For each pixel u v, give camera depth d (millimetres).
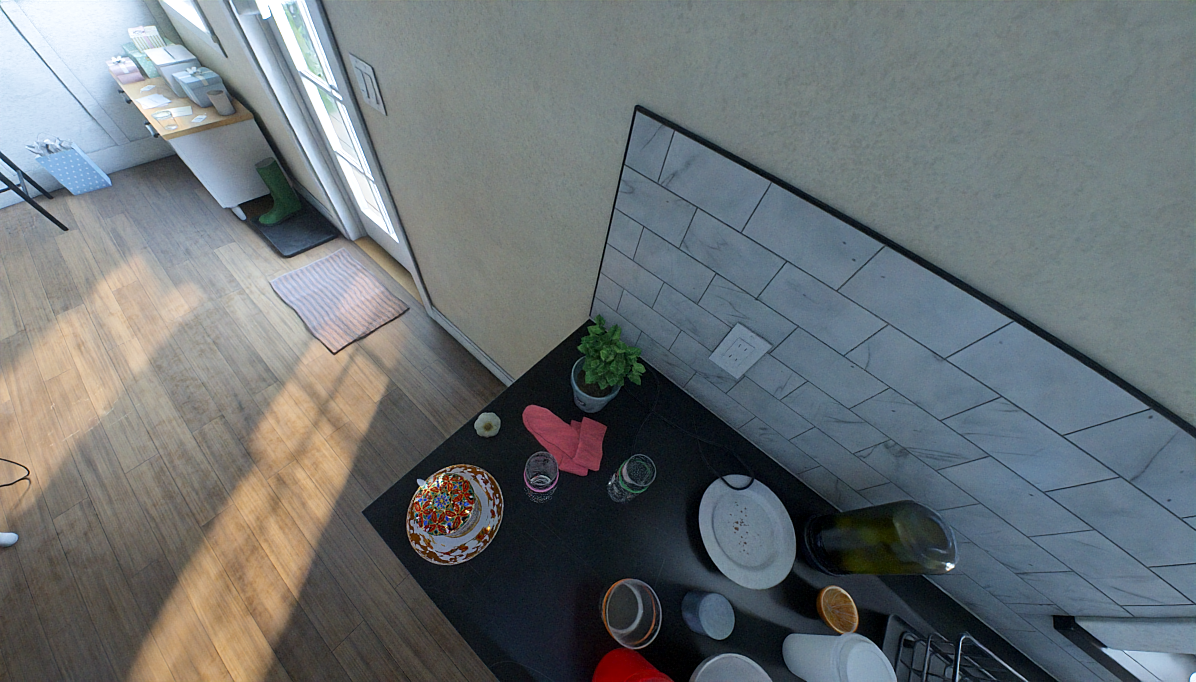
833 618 552
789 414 615
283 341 1649
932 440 466
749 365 600
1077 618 464
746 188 432
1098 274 279
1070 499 388
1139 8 194
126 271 1713
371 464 1412
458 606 498
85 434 1275
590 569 553
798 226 419
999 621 571
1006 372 363
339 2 749
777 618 554
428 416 1566
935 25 261
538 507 593
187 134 1622
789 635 539
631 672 398
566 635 499
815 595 582
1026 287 317
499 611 503
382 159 1105
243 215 2032
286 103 1460
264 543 1200
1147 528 348
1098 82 224
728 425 746
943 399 425
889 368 448
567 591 531
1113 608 422
